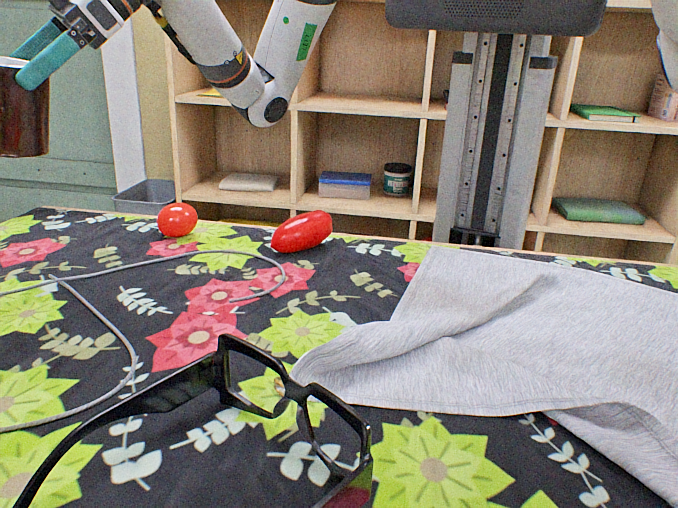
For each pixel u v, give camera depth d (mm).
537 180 1809
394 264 551
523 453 311
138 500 270
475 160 1003
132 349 387
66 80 2348
